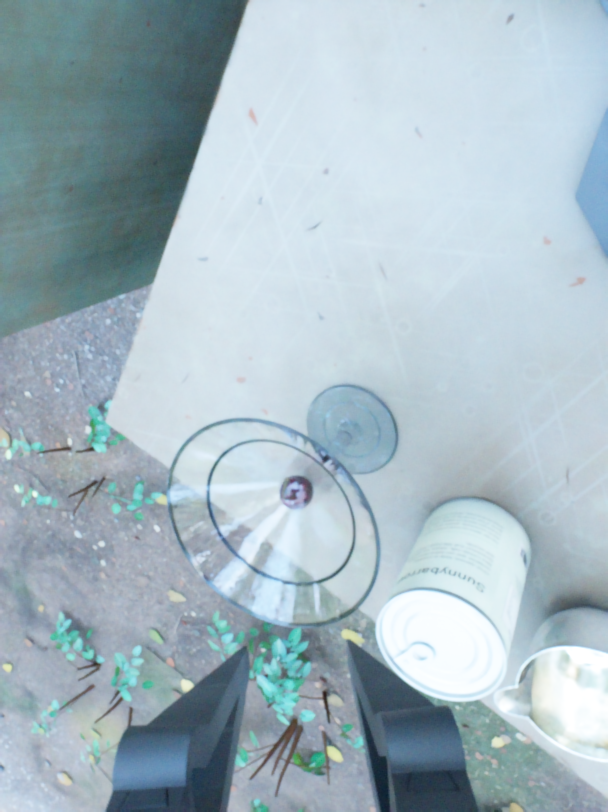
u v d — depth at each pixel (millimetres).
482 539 437
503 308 423
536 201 393
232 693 227
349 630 1866
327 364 489
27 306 617
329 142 429
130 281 752
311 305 476
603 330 404
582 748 445
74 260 637
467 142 396
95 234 641
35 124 498
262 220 467
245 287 493
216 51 639
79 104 524
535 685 467
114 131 578
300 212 454
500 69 376
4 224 530
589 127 370
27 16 441
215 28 617
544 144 381
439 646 406
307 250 462
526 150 385
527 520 471
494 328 430
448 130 398
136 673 2228
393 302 450
